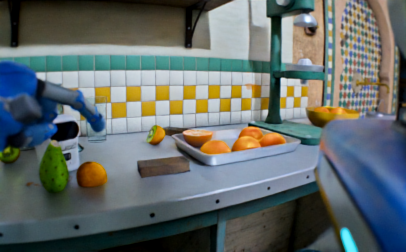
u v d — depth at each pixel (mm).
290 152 628
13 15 614
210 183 444
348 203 133
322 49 1210
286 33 1079
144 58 817
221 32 936
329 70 1520
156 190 411
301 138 701
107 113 790
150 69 832
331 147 197
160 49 844
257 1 988
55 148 369
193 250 567
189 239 584
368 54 1914
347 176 146
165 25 838
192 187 427
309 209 1165
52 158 365
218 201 413
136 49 808
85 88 748
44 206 329
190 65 892
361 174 126
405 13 160
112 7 752
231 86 981
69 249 345
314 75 720
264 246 1190
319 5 1168
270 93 905
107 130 797
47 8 664
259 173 490
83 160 544
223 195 419
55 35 689
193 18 879
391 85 1995
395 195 90
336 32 1521
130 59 797
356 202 124
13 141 223
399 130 166
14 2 608
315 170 257
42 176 361
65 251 342
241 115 1019
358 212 117
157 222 372
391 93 2012
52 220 301
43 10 659
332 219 161
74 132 463
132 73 806
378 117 1619
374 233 94
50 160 363
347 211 132
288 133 749
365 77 1785
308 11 748
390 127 189
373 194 105
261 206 506
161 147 669
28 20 644
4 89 210
